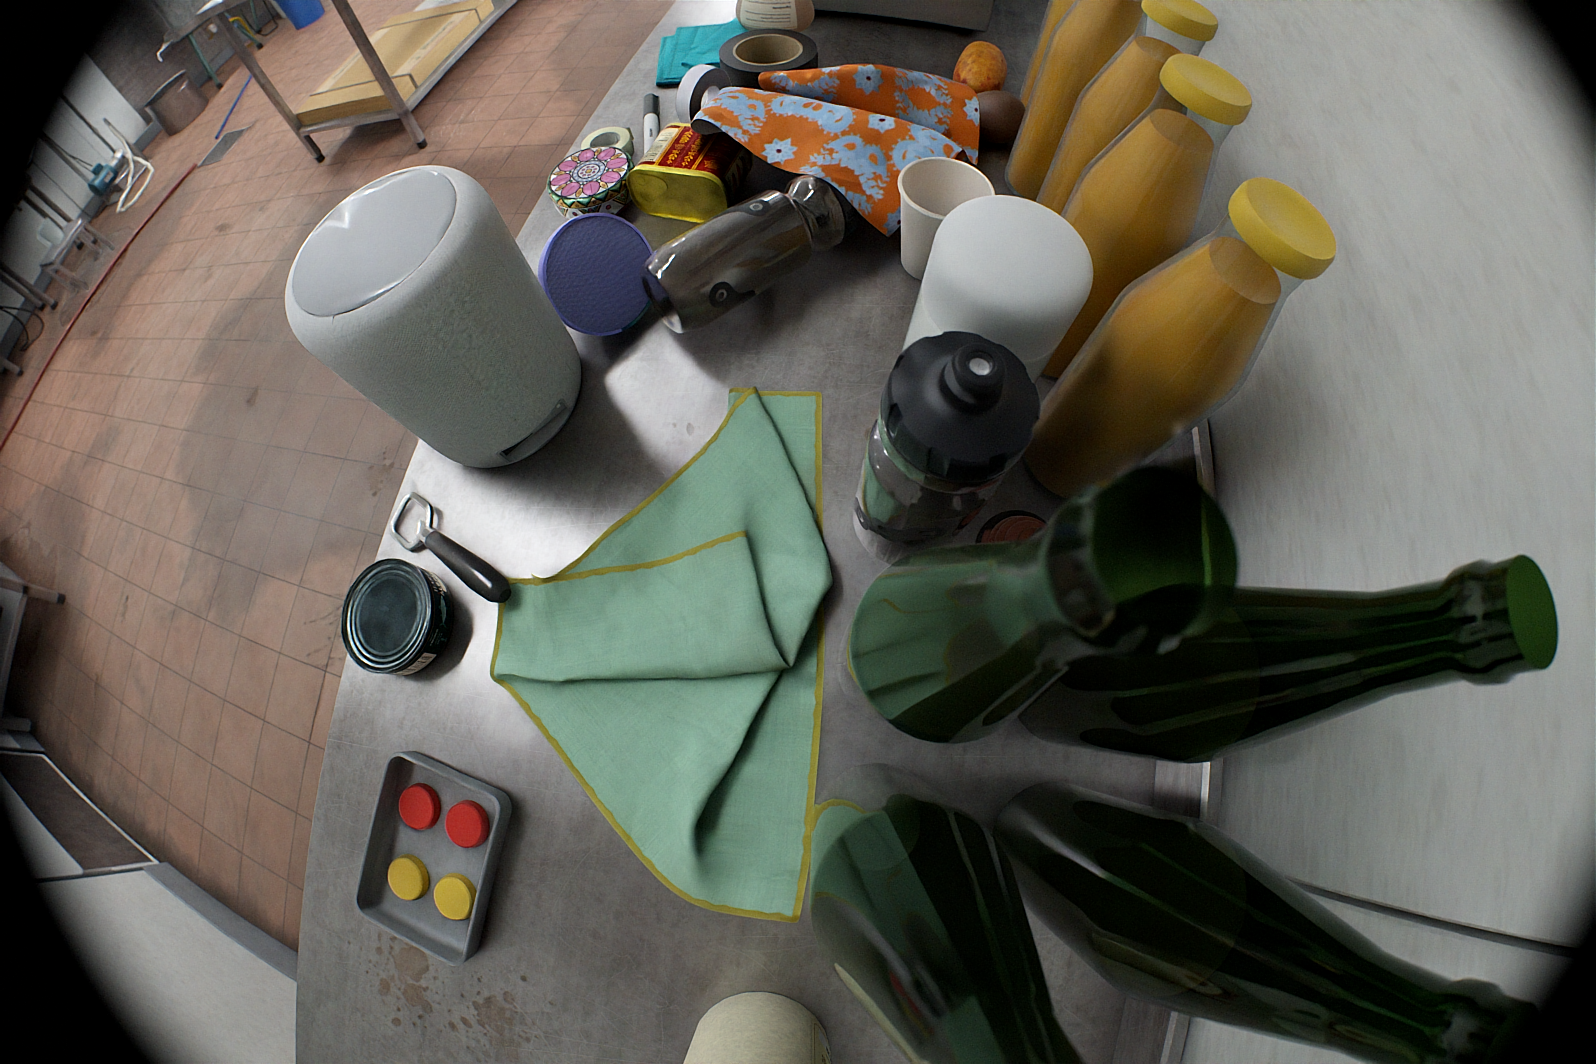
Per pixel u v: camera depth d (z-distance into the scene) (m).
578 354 0.426
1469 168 0.150
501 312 0.298
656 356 0.448
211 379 1.474
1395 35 0.174
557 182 0.468
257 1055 0.555
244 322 1.558
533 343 0.340
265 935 0.918
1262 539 0.307
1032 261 0.230
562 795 0.337
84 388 1.476
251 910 0.942
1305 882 0.209
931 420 0.221
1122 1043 0.275
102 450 1.372
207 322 1.567
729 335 0.456
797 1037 0.256
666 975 0.300
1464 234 0.160
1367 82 0.204
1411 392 0.199
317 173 1.841
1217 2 0.342
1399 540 0.202
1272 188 0.188
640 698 0.359
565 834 0.328
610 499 0.406
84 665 1.098
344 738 0.338
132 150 1.938
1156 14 0.255
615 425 0.427
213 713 1.110
